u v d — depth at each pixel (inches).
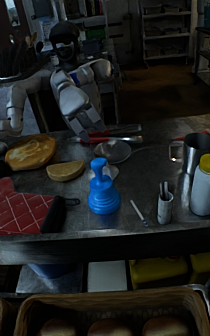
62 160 32.67
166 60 189.11
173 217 22.51
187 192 24.87
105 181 23.22
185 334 11.74
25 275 45.45
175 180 26.59
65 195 26.96
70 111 23.09
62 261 21.29
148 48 181.42
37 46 99.46
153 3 160.90
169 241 18.96
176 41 180.12
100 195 22.92
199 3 118.38
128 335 12.26
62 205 23.91
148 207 23.96
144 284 33.67
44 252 20.08
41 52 105.15
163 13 147.91
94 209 23.94
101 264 44.99
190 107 113.69
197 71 131.34
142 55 177.11
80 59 88.00
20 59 71.78
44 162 30.91
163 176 27.40
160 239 18.70
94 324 13.09
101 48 101.06
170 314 13.08
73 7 162.43
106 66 27.75
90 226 22.98
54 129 93.21
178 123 36.78
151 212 23.39
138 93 136.08
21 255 20.56
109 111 99.82
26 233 21.48
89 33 123.05
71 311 15.09
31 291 42.57
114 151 32.53
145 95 132.38
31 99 75.86
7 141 39.51
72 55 32.90
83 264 44.47
